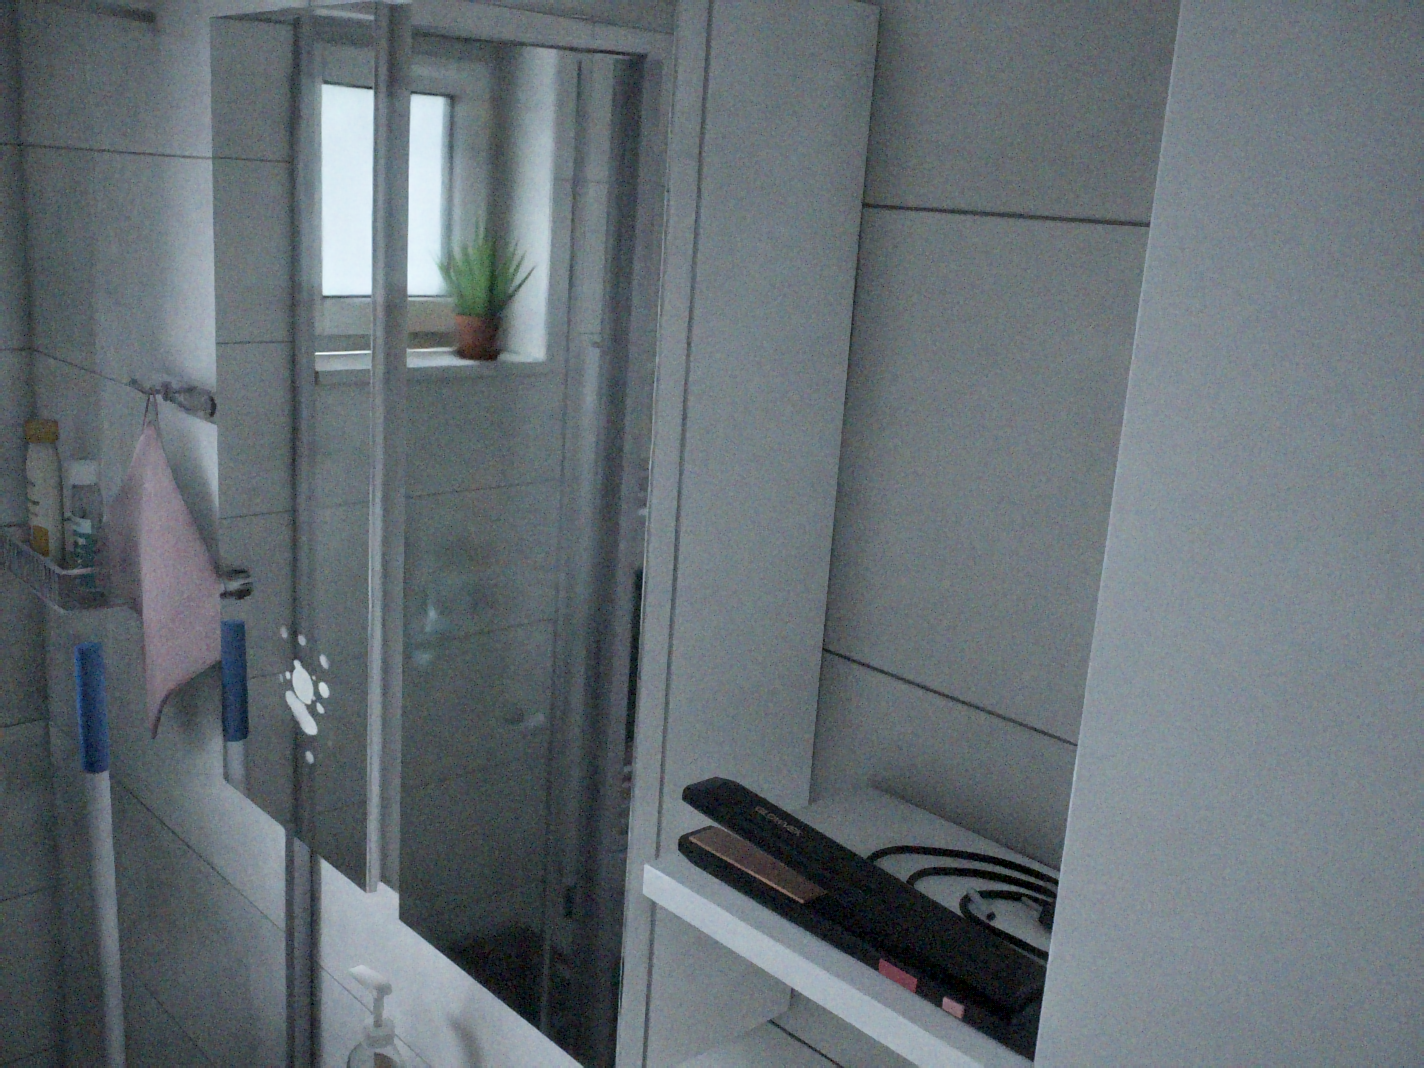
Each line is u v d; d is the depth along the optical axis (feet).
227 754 4.354
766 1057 3.467
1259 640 1.292
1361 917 1.251
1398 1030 1.238
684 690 2.882
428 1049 4.750
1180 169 1.296
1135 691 1.394
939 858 2.770
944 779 2.944
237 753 4.296
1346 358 1.205
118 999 4.713
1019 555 2.739
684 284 2.644
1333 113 1.189
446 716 3.354
